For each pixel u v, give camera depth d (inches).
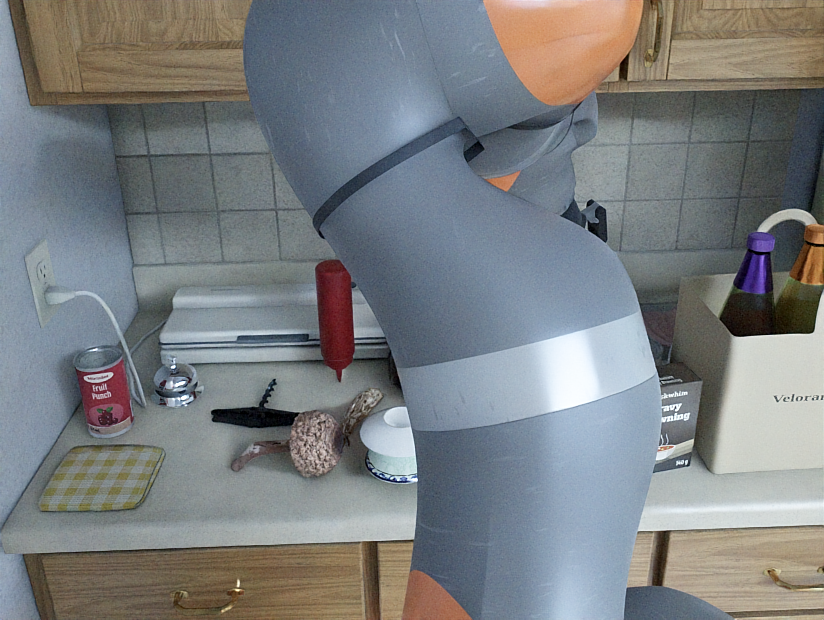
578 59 15.81
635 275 61.33
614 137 57.45
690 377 40.88
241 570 41.36
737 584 42.82
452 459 15.11
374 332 52.54
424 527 15.87
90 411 45.55
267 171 57.72
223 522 39.64
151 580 41.45
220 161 57.32
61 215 47.83
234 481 42.40
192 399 49.28
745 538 41.52
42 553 40.74
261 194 58.41
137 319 59.76
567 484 14.21
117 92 43.73
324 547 40.92
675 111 56.81
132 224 59.06
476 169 24.05
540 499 14.20
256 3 16.64
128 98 43.88
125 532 39.46
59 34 41.60
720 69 43.35
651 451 15.28
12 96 42.10
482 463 14.65
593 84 17.73
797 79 44.53
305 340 51.80
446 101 15.88
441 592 14.85
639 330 15.68
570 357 14.49
